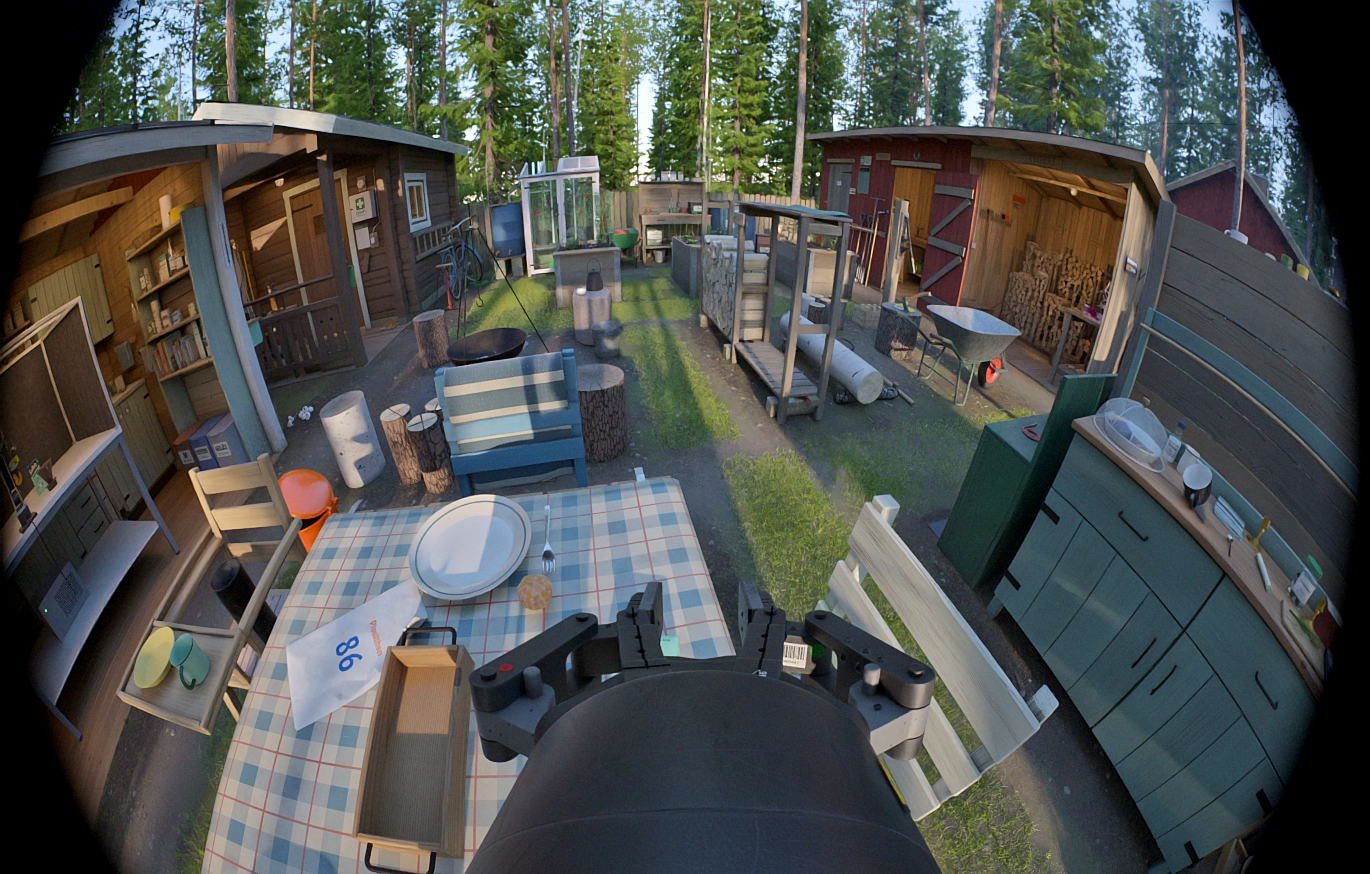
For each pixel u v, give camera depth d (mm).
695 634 595
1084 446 918
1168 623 561
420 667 504
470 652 546
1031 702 325
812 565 1670
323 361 3346
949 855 699
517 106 9303
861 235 6504
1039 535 1113
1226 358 500
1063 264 3986
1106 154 1886
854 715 81
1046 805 706
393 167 3730
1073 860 517
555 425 1174
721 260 3404
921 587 513
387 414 1885
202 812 446
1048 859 563
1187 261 630
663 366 3312
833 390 3037
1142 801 463
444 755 406
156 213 1051
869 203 6098
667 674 61
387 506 1877
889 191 5540
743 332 3334
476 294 5633
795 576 1624
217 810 208
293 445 2313
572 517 803
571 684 131
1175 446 711
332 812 299
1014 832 682
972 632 425
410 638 547
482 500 800
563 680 120
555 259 4470
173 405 1558
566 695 121
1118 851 446
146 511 1455
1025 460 1203
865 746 52
